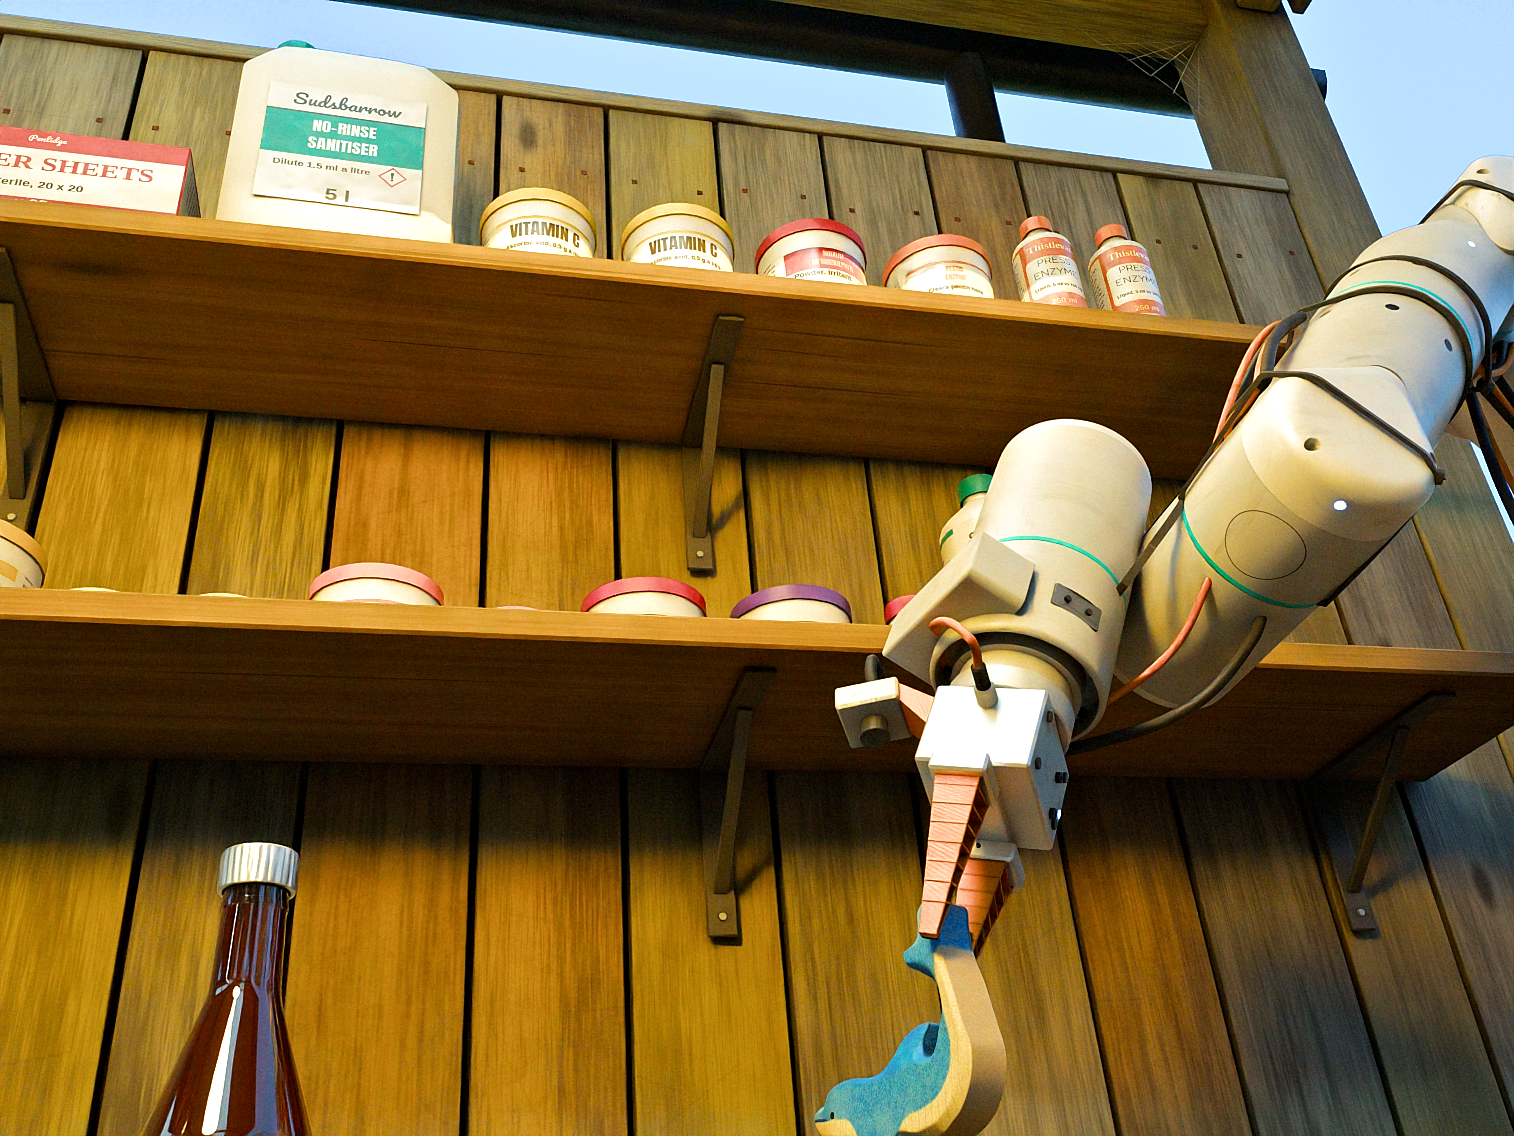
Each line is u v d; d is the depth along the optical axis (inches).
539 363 47.69
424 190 45.50
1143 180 67.68
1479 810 51.93
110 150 43.33
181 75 57.16
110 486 46.47
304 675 37.77
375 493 48.62
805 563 51.08
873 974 43.34
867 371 49.42
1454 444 62.37
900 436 52.96
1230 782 50.19
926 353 48.81
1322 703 44.66
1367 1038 46.01
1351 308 32.90
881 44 79.45
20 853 39.67
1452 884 49.91
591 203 58.49
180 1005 38.54
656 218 47.49
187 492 47.00
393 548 47.62
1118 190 67.29
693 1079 40.50
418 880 41.78
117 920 39.29
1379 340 31.31
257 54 58.46
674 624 38.11
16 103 54.49
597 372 48.34
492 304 45.00
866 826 45.98
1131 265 51.19
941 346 48.54
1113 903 46.57
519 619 37.13
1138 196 66.93
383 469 49.22
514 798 43.82
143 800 41.35
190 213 44.70
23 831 40.00
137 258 42.09
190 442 48.05
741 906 43.61
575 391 49.15
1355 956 47.51
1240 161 74.13
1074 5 76.33
